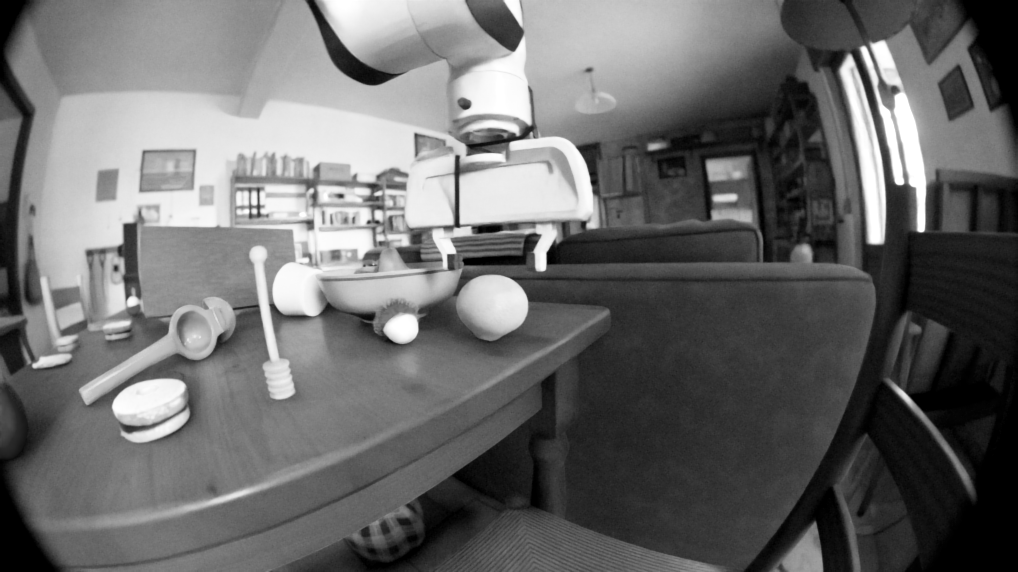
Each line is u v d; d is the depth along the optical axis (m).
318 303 0.494
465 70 0.266
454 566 0.277
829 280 0.285
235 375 0.213
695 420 0.412
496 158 0.281
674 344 0.436
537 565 0.271
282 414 0.160
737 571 0.178
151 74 1.396
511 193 0.284
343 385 0.212
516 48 0.255
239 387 0.190
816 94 1.770
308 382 0.213
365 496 0.195
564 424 0.399
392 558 0.563
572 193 0.259
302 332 0.373
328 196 3.348
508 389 0.234
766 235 3.815
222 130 2.328
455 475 0.832
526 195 0.278
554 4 1.894
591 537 0.309
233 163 2.471
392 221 3.737
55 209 0.899
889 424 0.084
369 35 0.210
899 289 0.103
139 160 1.653
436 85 3.161
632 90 3.364
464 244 0.962
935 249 0.064
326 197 3.084
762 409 0.341
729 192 6.295
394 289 0.369
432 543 0.676
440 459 0.258
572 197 0.259
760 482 0.327
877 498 0.280
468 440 0.287
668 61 2.594
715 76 2.724
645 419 0.469
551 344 0.292
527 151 0.267
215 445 0.112
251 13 1.381
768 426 0.331
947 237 0.051
